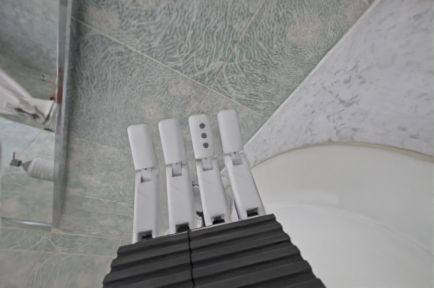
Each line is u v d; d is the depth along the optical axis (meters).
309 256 0.320
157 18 0.240
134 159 0.123
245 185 0.117
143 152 0.122
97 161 0.405
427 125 0.166
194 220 0.107
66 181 0.440
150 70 0.284
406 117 0.181
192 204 0.112
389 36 0.219
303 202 0.239
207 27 0.252
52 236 0.598
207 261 0.072
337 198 0.202
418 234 0.144
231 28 0.255
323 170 0.225
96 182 0.453
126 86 0.297
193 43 0.264
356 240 0.236
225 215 0.107
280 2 0.241
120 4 0.227
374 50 0.229
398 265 0.202
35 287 0.512
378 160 0.180
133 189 0.487
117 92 0.302
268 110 0.356
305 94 0.305
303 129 0.286
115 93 0.303
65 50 0.226
